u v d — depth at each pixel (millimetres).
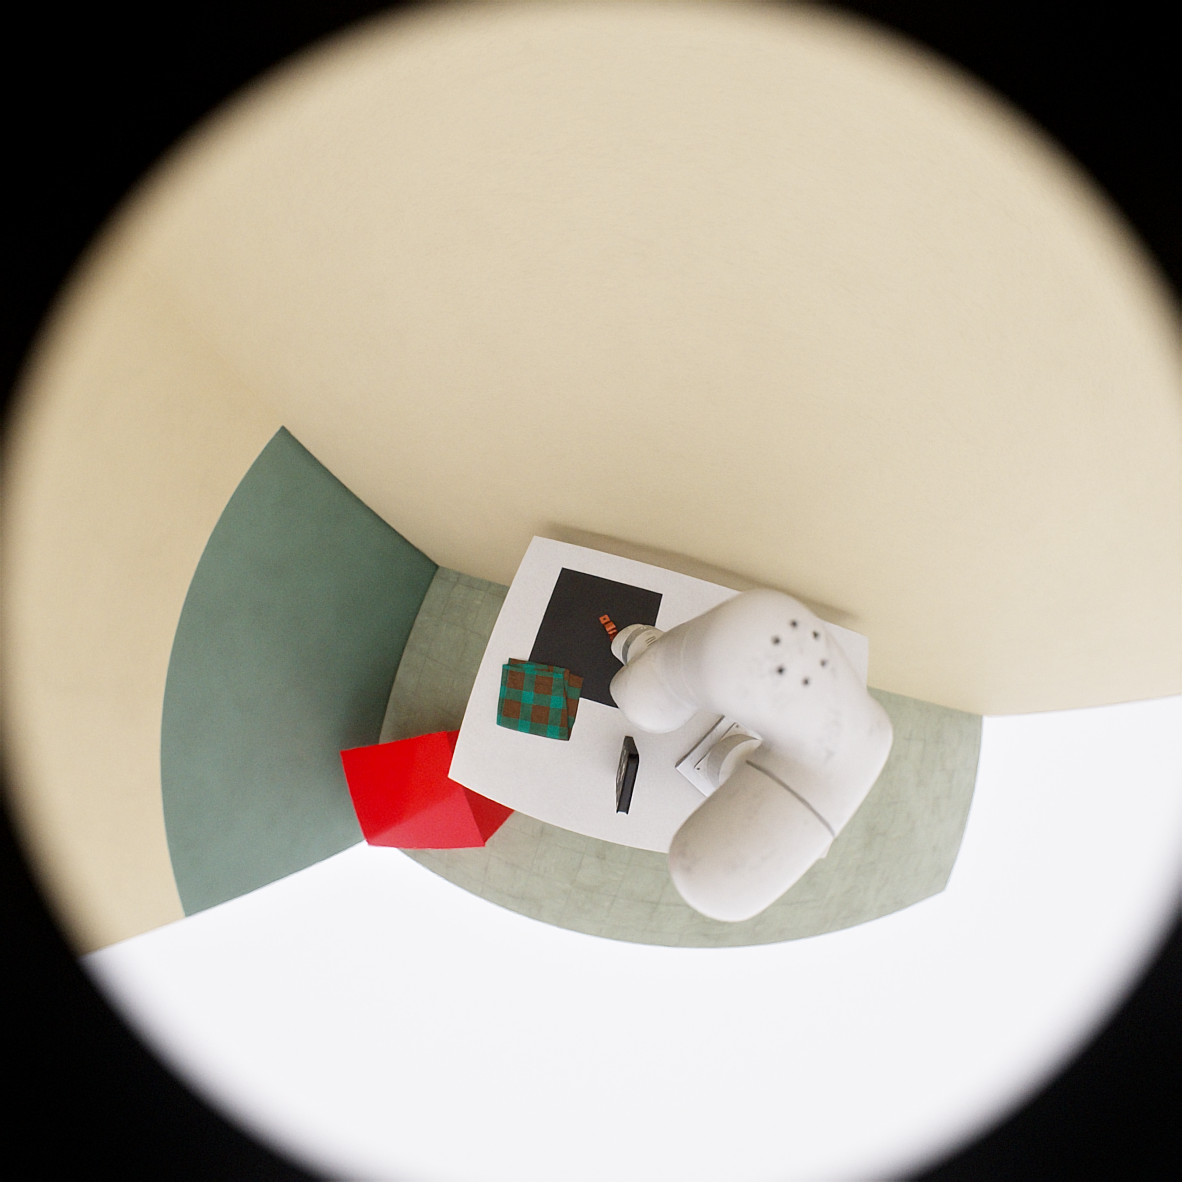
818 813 90
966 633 397
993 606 268
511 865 955
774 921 790
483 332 214
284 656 557
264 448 317
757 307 139
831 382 175
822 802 92
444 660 1276
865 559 396
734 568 612
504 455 453
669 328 189
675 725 229
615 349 228
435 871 897
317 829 591
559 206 74
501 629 557
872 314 90
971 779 881
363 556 886
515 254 120
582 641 548
